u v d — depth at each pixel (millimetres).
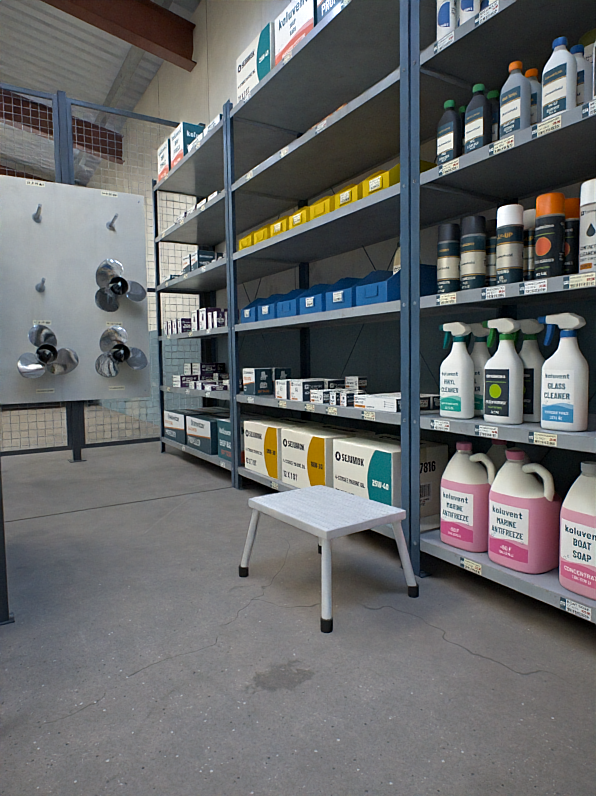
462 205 1862
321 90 2418
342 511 1475
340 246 2515
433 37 2030
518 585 1321
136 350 3684
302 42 2032
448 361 1527
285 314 2289
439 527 1728
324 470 2101
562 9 1329
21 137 6947
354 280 2087
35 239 3393
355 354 2595
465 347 1515
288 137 2926
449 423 1489
